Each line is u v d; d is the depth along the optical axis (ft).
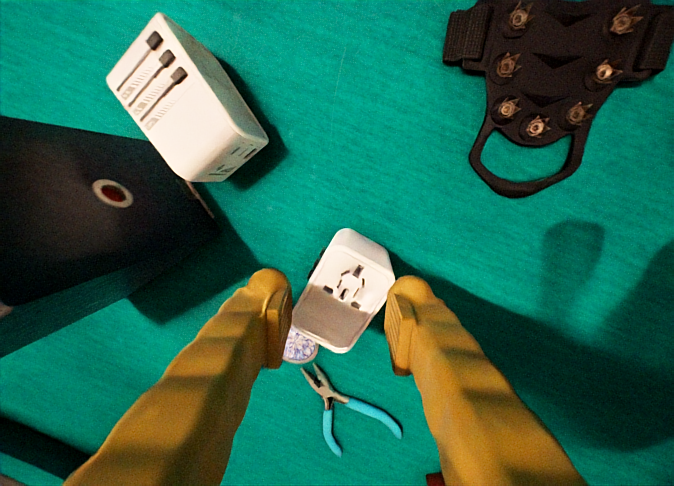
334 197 0.611
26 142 0.372
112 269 0.393
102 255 0.390
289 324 0.461
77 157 0.429
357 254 0.469
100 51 0.585
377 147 0.562
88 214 0.400
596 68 0.442
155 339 0.856
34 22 0.587
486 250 0.597
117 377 0.949
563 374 0.669
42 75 0.624
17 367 1.024
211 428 0.187
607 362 0.640
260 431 0.925
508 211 0.563
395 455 0.859
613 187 0.519
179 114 0.441
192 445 0.170
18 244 0.311
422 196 0.580
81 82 0.615
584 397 0.682
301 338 0.703
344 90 0.536
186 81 0.421
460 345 0.297
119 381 0.955
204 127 0.441
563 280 0.593
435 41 0.487
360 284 0.491
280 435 0.915
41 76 0.625
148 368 0.907
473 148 0.517
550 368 0.669
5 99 0.659
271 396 0.859
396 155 0.561
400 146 0.554
